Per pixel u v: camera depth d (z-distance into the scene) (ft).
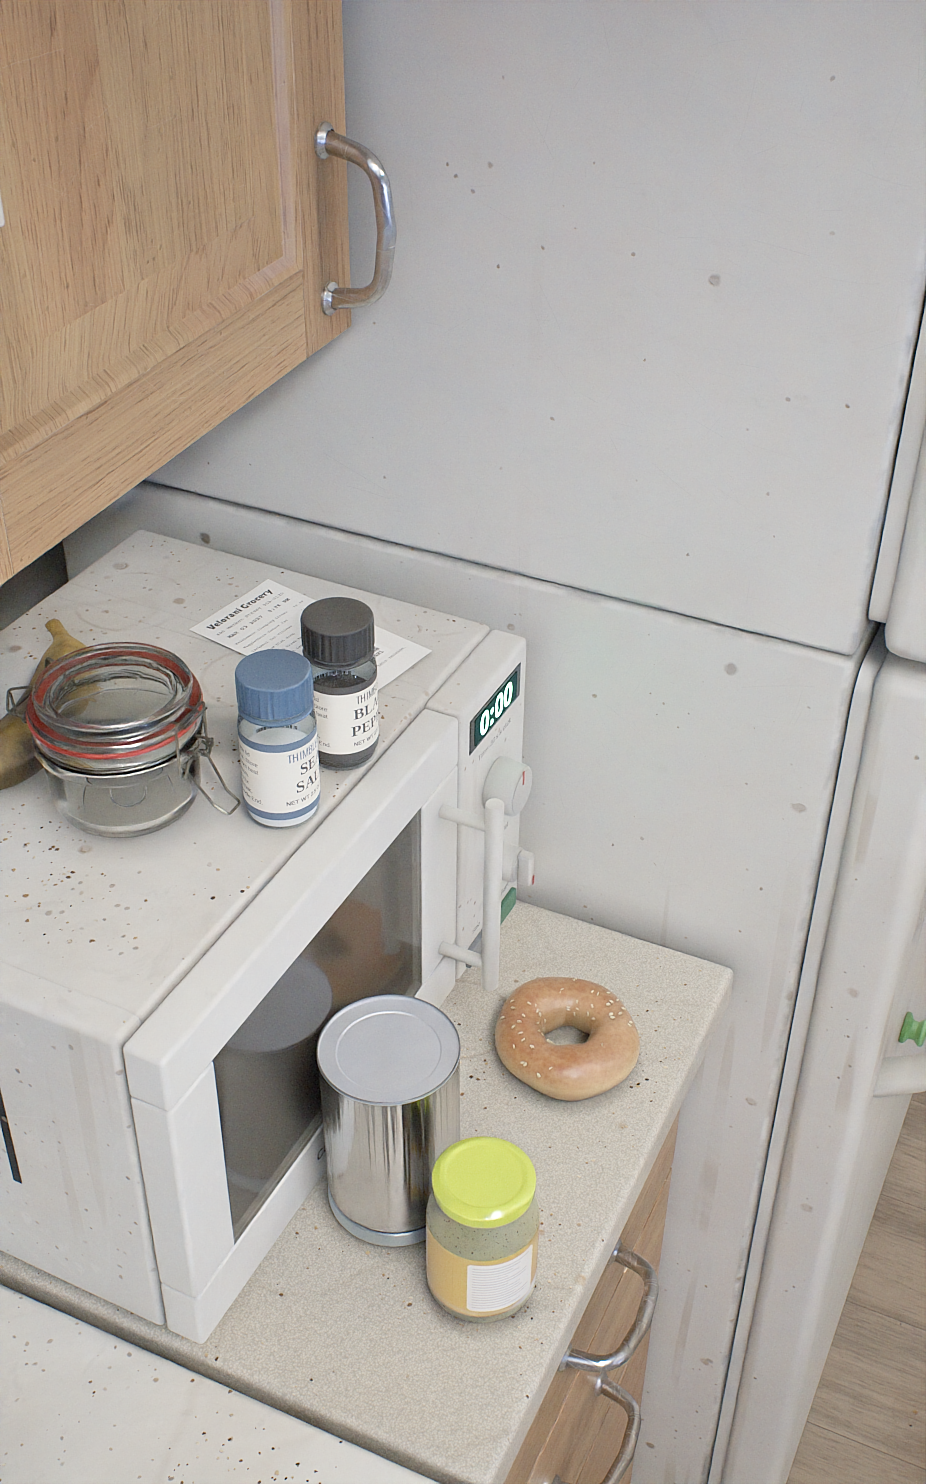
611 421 3.471
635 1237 4.227
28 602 4.533
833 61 2.896
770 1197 4.644
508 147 3.238
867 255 3.055
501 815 3.481
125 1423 3.103
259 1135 3.215
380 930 3.499
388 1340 3.253
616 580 3.684
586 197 3.226
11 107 2.342
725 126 3.037
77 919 2.973
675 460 3.457
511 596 3.832
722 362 3.293
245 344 3.087
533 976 4.070
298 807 3.150
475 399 3.583
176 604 3.832
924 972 5.205
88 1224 3.119
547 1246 3.436
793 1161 4.471
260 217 3.036
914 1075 4.259
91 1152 2.968
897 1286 6.850
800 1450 6.261
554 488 3.622
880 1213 7.144
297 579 3.931
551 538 3.697
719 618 3.623
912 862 3.768
